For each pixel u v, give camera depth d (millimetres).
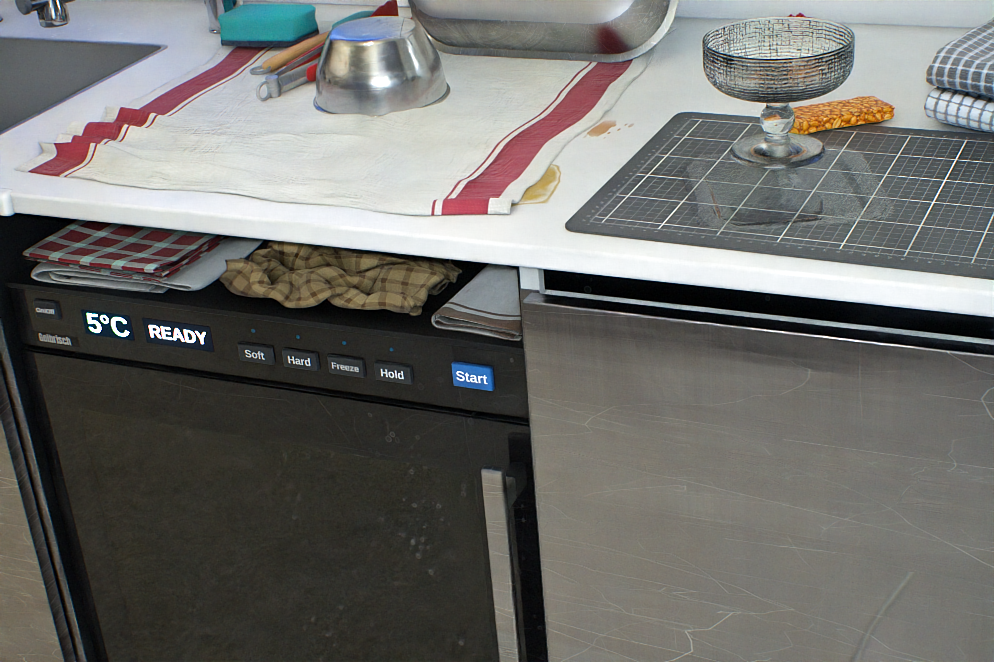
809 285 1163
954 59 1369
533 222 1290
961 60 1365
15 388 1615
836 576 1281
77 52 1929
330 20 1919
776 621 1327
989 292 1110
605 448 1316
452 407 1414
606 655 1424
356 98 1554
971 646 1259
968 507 1201
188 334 1503
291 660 1911
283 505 1837
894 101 1489
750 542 1300
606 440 1312
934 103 1389
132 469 1688
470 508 1551
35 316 1578
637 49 1655
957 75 1363
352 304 1427
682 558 1337
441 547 1733
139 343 1536
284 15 1789
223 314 1471
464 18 1673
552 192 1345
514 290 1438
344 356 1437
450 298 1453
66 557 1722
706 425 1264
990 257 1153
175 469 1691
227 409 1524
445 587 1751
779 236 1218
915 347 1158
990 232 1194
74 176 1475
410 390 1424
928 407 1176
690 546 1327
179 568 1765
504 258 1262
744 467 1268
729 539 1307
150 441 1682
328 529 1713
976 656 1261
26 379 1624
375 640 1873
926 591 1252
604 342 1267
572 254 1234
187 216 1377
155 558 1740
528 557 1454
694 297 1254
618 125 1489
